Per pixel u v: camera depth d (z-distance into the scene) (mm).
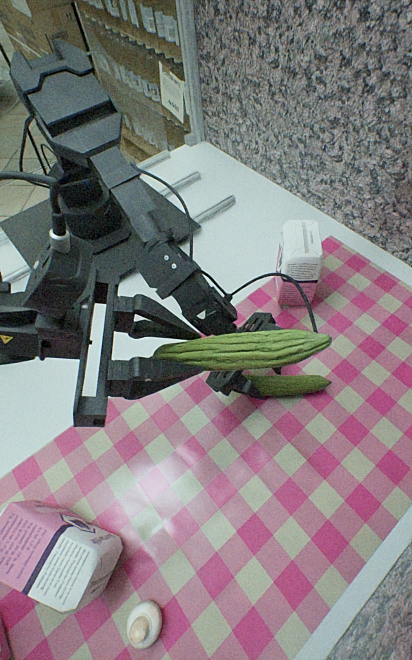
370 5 501
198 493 499
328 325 643
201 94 906
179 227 777
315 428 541
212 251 766
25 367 631
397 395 562
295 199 848
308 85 648
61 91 396
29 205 2177
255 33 673
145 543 469
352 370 591
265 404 567
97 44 2178
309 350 265
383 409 551
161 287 435
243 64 739
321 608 422
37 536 385
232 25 704
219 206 820
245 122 839
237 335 306
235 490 498
